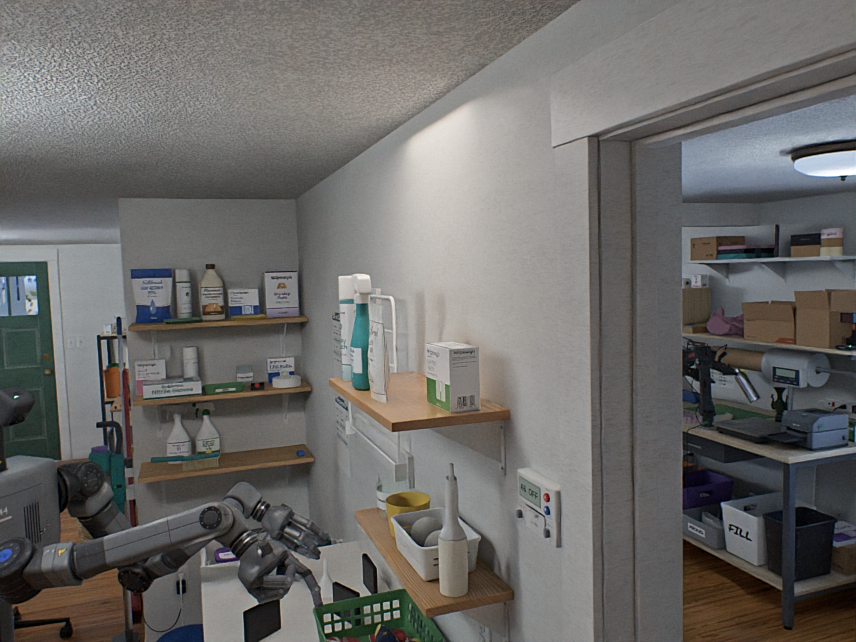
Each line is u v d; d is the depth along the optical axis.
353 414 2.355
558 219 0.974
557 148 0.966
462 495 1.429
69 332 6.825
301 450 3.159
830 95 0.643
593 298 0.912
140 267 3.071
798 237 3.798
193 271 3.150
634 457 0.941
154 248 3.087
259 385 3.112
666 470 0.966
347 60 1.153
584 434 0.939
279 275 3.150
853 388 3.751
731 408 4.346
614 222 0.911
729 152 2.247
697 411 4.287
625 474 0.942
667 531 0.973
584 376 0.932
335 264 2.503
